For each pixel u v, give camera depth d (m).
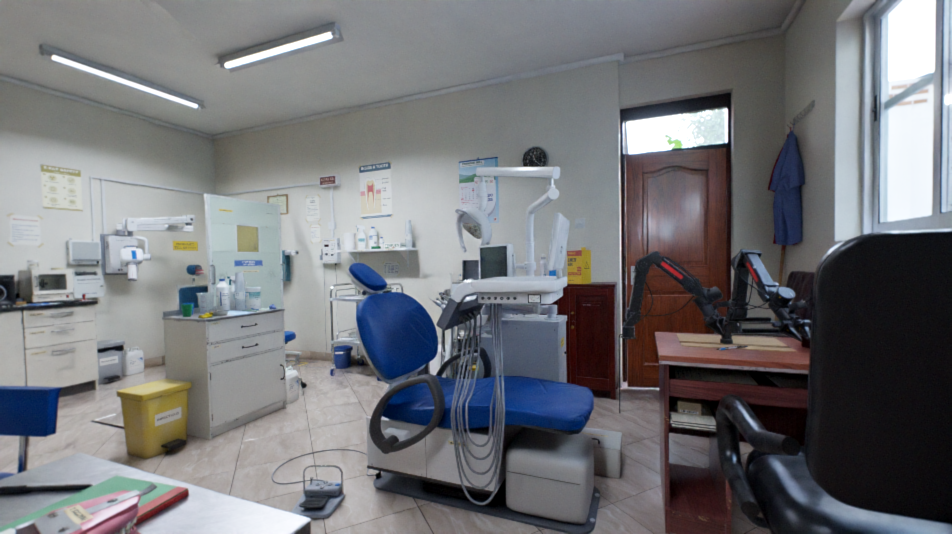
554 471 1.710
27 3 2.642
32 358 3.396
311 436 2.677
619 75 3.562
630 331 1.960
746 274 1.997
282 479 2.144
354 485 2.072
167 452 2.487
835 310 0.798
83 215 4.126
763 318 2.950
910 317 0.757
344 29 3.007
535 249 3.800
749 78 3.202
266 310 3.091
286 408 3.213
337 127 4.616
